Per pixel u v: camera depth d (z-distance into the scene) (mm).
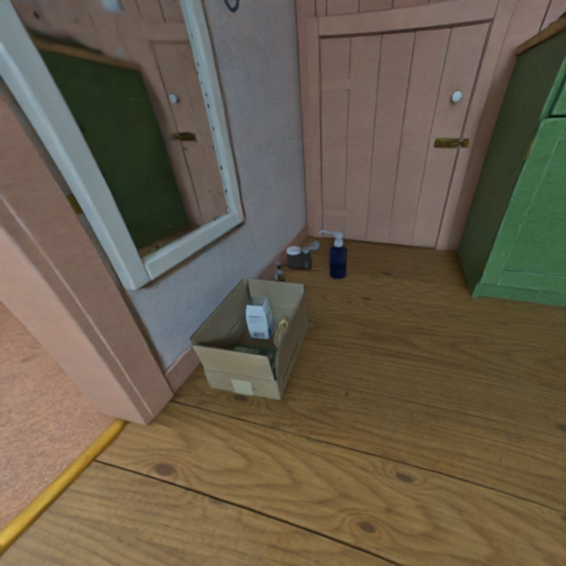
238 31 770
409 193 1299
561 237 847
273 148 1047
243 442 597
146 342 592
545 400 681
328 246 1451
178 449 586
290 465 557
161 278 622
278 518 489
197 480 537
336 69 1118
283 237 1260
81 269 451
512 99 948
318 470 549
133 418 623
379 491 519
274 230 1158
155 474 548
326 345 844
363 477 538
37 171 388
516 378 735
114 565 450
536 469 553
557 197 795
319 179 1374
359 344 846
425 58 1034
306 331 887
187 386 719
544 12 928
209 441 599
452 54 1011
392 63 1064
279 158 1107
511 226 859
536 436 607
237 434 612
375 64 1079
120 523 490
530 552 457
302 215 1464
